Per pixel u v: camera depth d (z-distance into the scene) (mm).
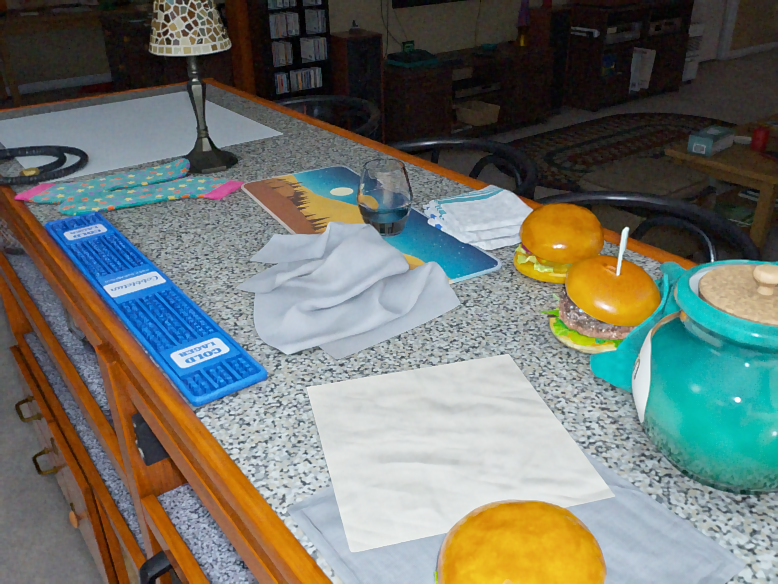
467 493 606
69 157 1466
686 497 600
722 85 6532
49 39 6734
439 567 479
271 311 888
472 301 904
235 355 786
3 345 2818
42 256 1143
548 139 5125
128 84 4945
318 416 703
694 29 6314
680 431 574
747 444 544
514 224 1051
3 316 3021
